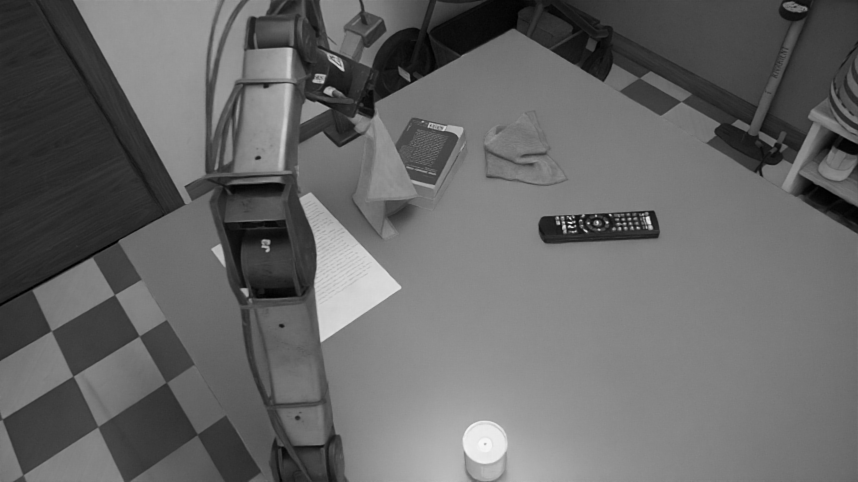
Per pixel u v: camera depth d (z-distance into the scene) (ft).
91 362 6.191
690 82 8.023
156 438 5.657
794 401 2.994
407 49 7.879
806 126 7.132
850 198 5.830
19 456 5.634
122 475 5.467
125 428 5.736
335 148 4.302
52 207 6.430
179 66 6.406
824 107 5.595
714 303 3.355
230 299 3.572
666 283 3.453
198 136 7.015
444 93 4.595
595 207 3.825
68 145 6.166
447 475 2.882
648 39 8.237
